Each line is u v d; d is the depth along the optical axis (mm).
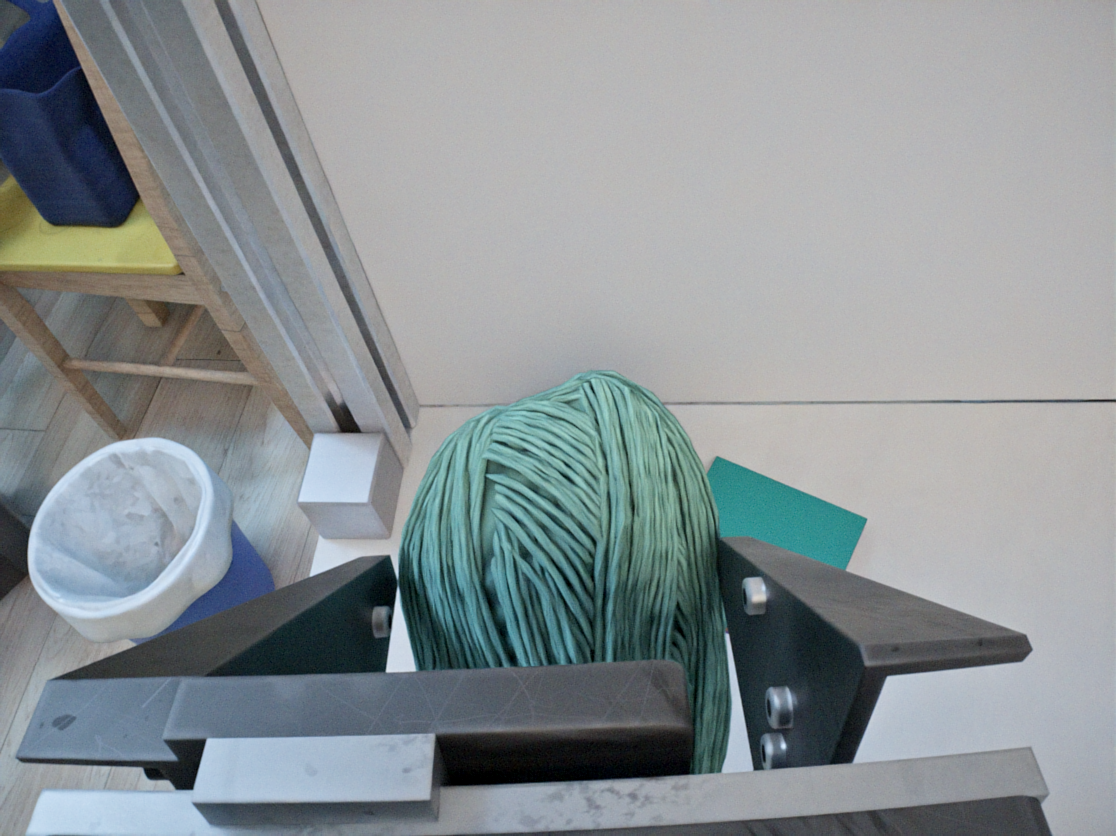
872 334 388
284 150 303
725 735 191
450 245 359
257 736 81
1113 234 327
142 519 1170
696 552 183
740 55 278
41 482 1430
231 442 1434
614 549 170
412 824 79
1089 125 287
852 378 416
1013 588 367
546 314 392
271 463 1401
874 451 414
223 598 1105
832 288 365
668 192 329
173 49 242
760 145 307
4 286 1166
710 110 296
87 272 1068
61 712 89
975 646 90
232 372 1244
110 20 234
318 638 133
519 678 85
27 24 1027
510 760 85
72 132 977
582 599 168
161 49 252
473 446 180
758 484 399
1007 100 282
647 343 404
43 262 1068
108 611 968
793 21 266
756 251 351
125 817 80
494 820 79
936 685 347
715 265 359
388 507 410
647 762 86
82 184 1026
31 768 1143
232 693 85
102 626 984
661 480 180
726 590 179
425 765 78
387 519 409
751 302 376
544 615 166
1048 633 354
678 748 84
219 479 1097
